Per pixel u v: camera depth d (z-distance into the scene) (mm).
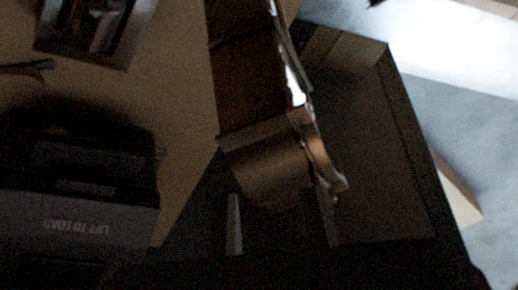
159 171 855
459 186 2478
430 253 188
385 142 1389
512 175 2580
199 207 1085
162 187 882
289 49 444
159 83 738
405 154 1391
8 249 705
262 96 394
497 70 2109
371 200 1261
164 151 821
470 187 2606
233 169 388
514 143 2424
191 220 1063
